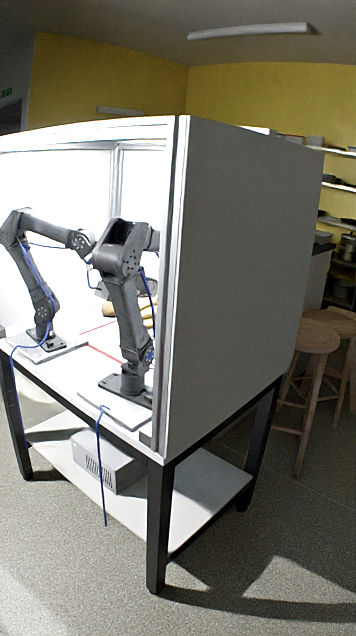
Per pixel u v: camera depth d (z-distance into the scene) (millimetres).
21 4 2004
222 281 764
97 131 683
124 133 631
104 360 1196
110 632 1000
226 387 934
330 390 2468
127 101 3930
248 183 722
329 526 1461
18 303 1366
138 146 1338
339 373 2224
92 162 1393
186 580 1226
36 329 1216
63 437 1553
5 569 1158
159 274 678
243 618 1079
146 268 1555
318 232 2247
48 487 1578
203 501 1306
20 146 855
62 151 1272
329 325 1831
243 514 1533
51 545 1302
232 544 1387
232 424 2057
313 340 1514
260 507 1571
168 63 4115
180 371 753
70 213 1408
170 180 602
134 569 1254
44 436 1543
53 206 1338
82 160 1355
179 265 645
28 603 1049
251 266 835
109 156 1443
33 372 1128
